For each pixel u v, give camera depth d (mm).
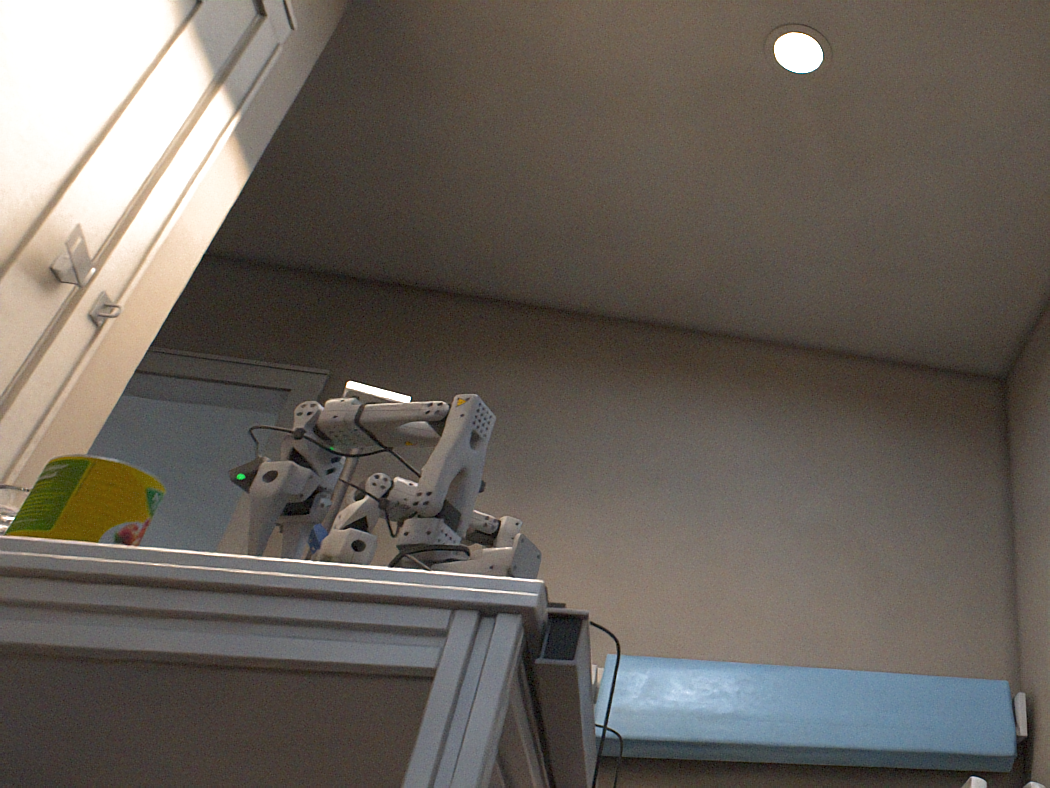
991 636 2739
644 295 2869
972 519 2933
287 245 2649
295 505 1003
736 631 2528
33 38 1155
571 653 753
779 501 2772
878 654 2610
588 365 2829
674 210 2594
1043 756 2439
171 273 1510
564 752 935
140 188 1403
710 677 2345
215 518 3867
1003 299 2943
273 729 920
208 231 1596
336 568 691
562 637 758
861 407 3037
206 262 2650
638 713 2226
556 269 2764
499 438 2625
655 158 2446
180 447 3442
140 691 823
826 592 2663
